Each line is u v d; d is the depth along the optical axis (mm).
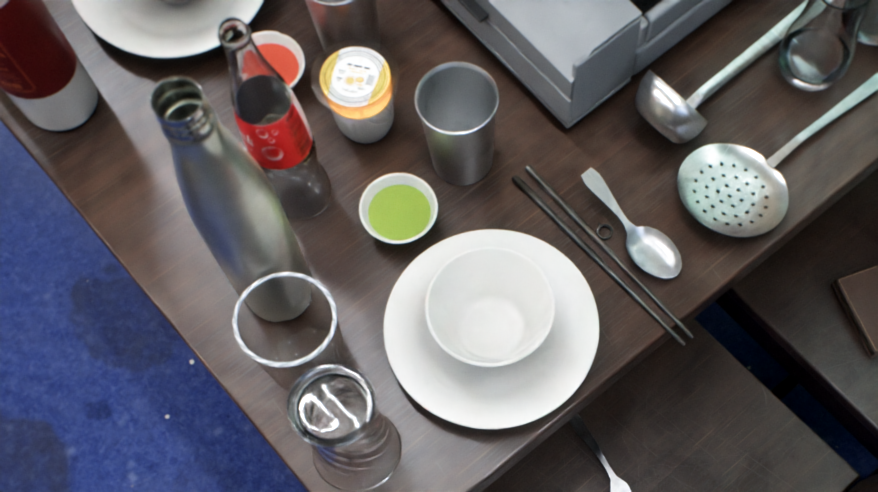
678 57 900
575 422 1110
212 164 623
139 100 890
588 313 803
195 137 598
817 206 852
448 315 789
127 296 1665
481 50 905
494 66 899
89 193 861
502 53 871
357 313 825
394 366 788
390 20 915
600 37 791
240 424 1593
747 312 1171
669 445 1102
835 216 1189
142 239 847
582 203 855
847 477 1089
